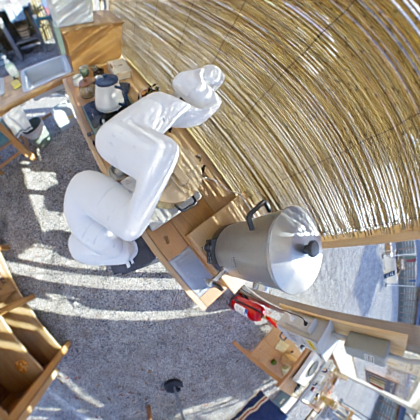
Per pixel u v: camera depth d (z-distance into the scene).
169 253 0.692
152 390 0.949
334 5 0.109
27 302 0.683
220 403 1.125
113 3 0.439
